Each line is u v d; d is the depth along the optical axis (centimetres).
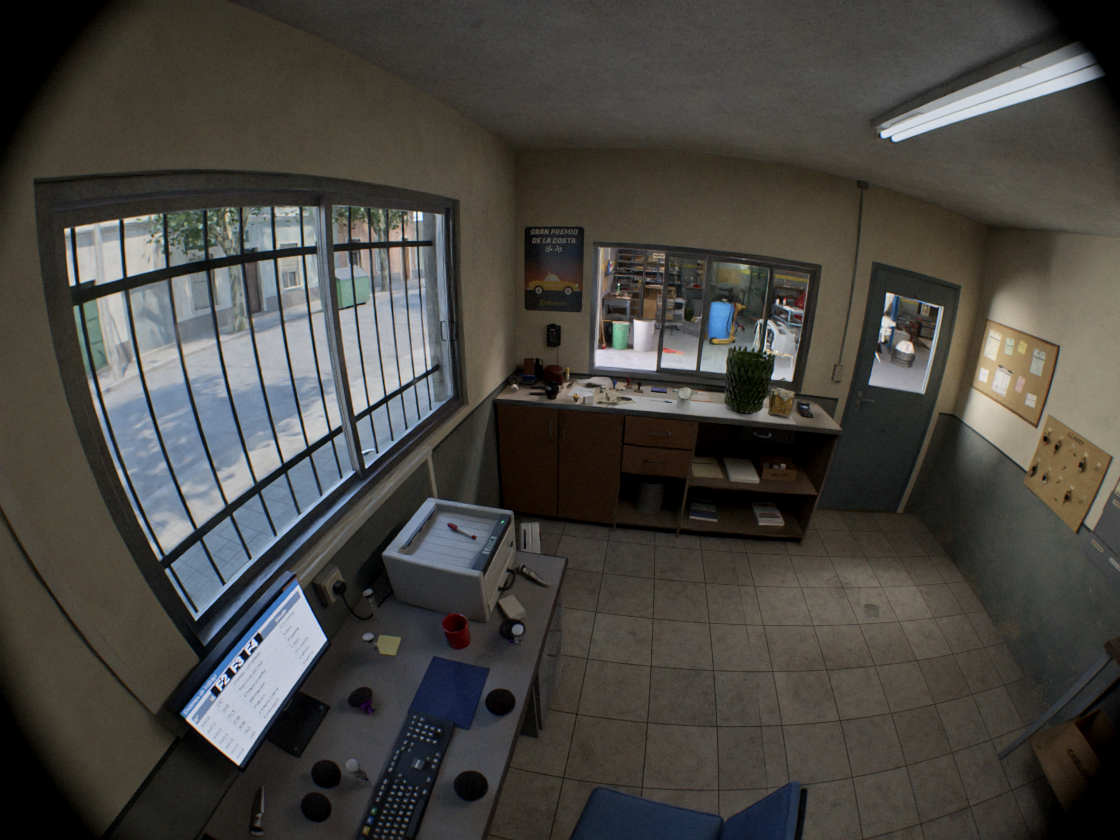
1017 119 54.5
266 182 76.1
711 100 134.4
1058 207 90.7
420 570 122.1
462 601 124.5
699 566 255.5
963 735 108.0
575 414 256.4
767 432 238.5
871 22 50.4
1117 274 79.1
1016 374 176.8
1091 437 107.5
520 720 95.7
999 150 79.5
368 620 123.2
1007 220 152.4
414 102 124.6
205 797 47.4
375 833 57.7
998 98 46.8
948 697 132.4
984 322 210.8
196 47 37.2
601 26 83.8
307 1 49.8
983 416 214.8
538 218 261.2
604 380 293.5
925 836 71.2
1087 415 111.2
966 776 87.2
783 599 223.5
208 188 59.5
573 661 189.9
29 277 23.4
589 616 218.3
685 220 245.5
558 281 276.9
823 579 235.8
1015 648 136.4
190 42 35.2
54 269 28.7
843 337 252.9
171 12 27.1
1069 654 91.3
